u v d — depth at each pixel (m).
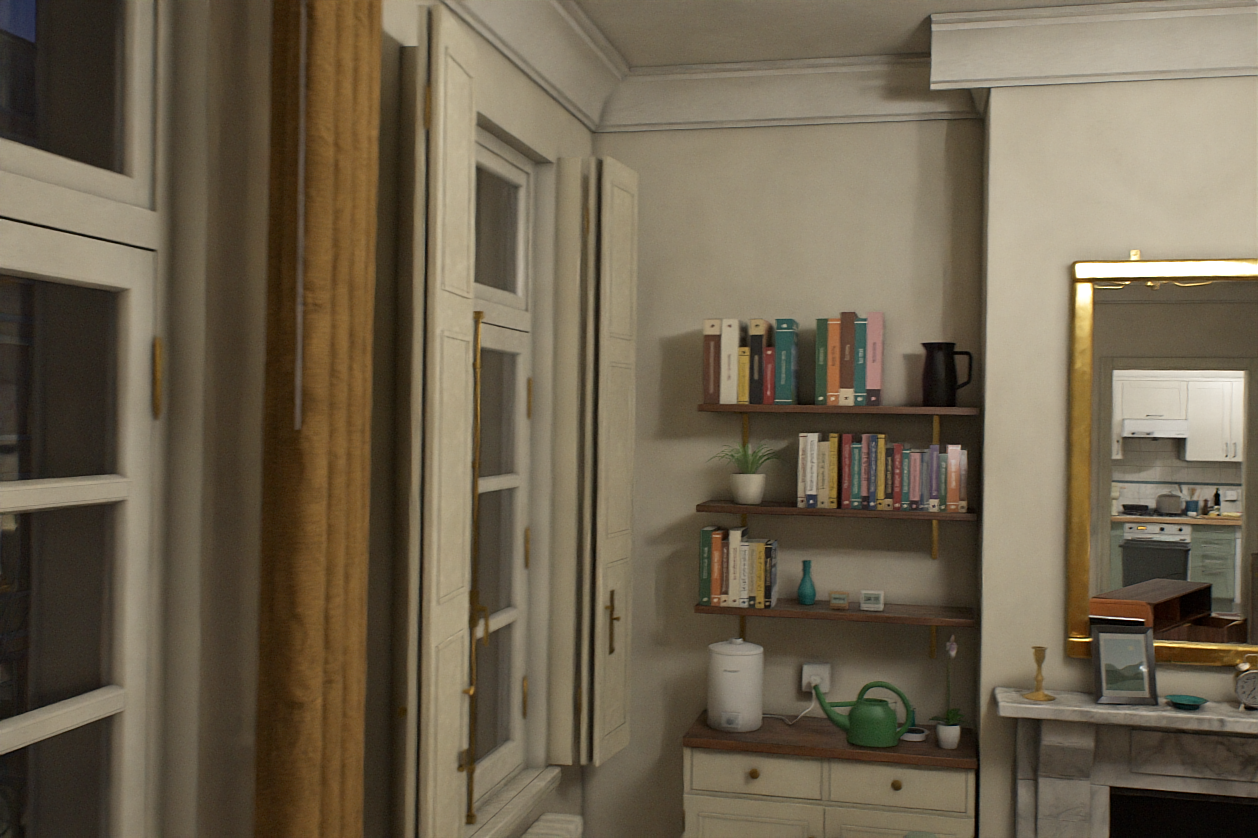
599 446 3.852
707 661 4.204
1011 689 3.586
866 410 3.836
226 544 2.083
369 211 2.136
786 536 4.145
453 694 2.617
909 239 4.057
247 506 2.146
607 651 3.909
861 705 3.758
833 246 4.112
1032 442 3.605
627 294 4.036
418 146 2.451
